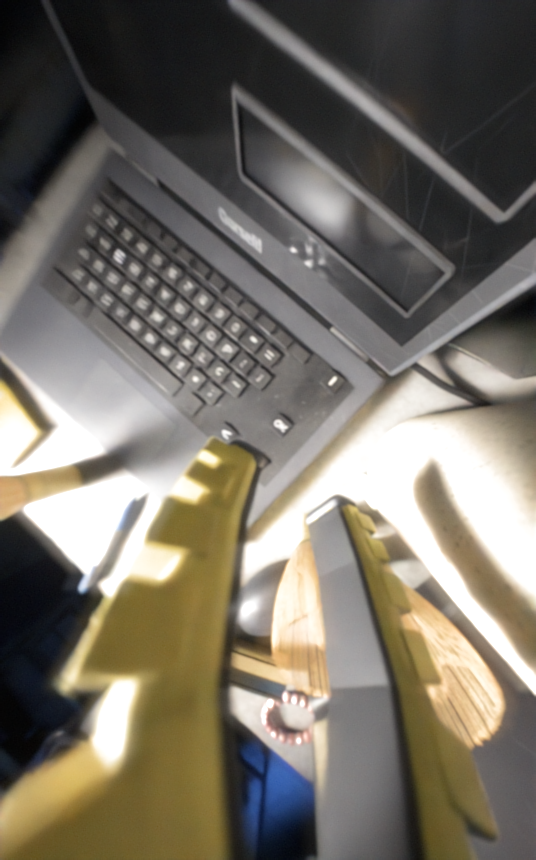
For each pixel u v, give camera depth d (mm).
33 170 180
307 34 58
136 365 168
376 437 176
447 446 92
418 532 96
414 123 58
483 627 66
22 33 148
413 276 90
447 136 56
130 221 158
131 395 171
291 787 1124
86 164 173
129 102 114
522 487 55
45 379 177
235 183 111
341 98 63
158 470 176
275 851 1184
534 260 63
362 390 157
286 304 155
